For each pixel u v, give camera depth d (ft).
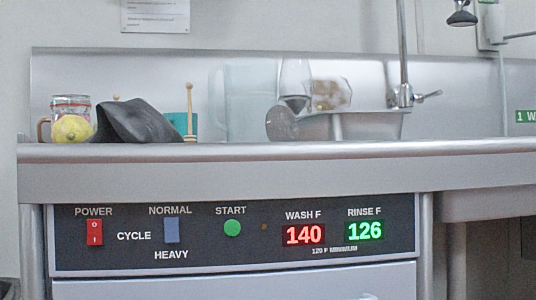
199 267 3.531
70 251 3.379
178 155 3.497
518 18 6.642
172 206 3.527
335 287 3.711
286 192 3.628
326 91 5.870
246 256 3.594
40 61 5.321
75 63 5.387
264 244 3.624
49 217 3.373
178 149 3.507
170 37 5.761
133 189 3.438
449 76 6.184
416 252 3.835
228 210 3.596
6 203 5.303
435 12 6.400
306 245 3.679
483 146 3.937
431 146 3.853
